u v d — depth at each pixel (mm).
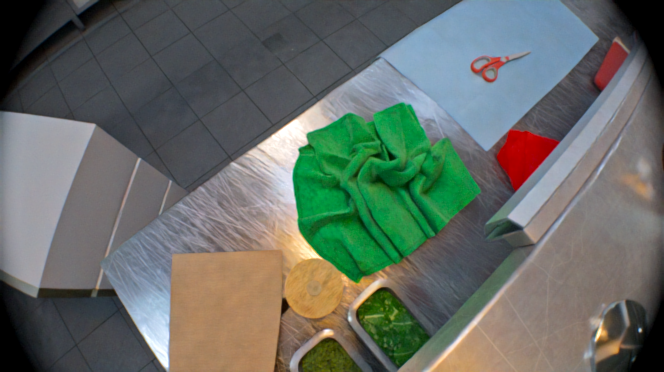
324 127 674
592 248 210
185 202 616
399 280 593
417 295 586
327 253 597
